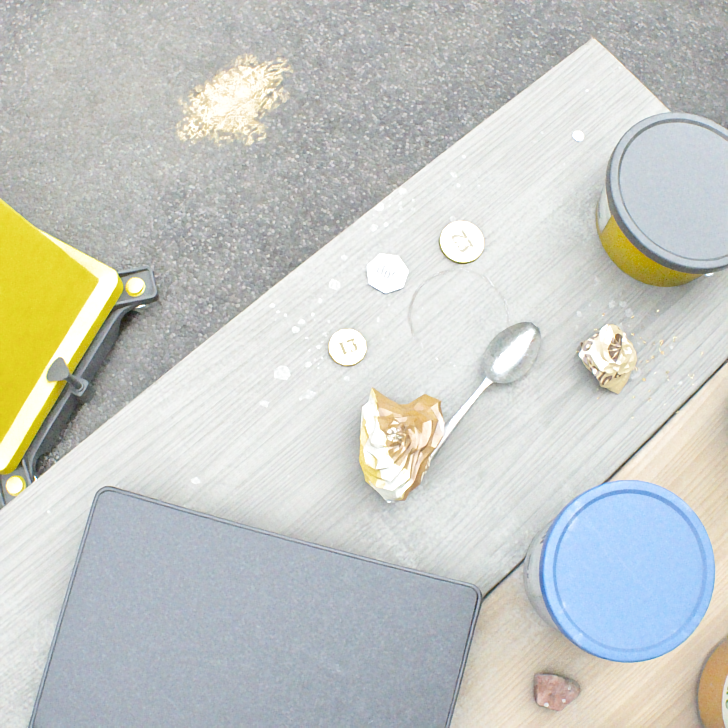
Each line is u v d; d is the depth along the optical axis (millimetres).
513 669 500
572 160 582
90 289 1157
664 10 1506
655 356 551
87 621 469
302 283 552
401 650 474
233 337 541
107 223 1352
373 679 469
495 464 529
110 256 1338
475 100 1437
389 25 1466
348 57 1446
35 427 1137
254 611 475
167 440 523
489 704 494
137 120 1398
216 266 1343
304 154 1397
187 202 1366
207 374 535
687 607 430
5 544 503
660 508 443
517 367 540
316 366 539
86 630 468
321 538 514
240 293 1334
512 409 538
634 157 520
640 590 432
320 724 462
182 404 529
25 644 489
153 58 1429
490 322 551
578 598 430
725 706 453
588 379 545
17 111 1395
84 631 468
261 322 544
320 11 1466
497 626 505
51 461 1258
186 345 1310
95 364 1231
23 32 1434
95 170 1373
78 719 456
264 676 467
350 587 481
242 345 540
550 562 432
